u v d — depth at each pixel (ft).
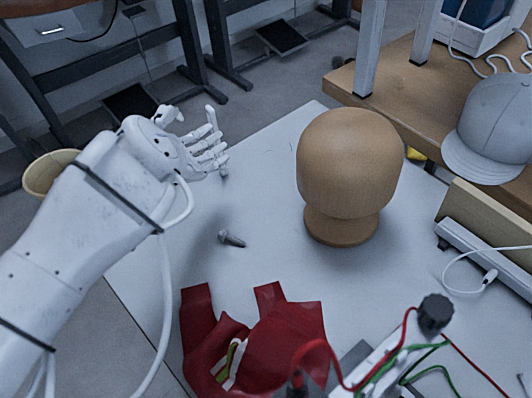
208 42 8.294
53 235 1.112
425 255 2.376
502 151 2.477
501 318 2.144
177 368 2.007
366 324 2.131
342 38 8.810
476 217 2.233
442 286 2.258
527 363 2.002
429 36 3.010
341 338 2.088
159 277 2.306
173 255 2.392
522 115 2.305
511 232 2.103
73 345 4.834
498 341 2.071
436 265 2.336
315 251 2.399
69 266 1.131
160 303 2.212
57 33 4.798
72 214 1.132
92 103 7.368
